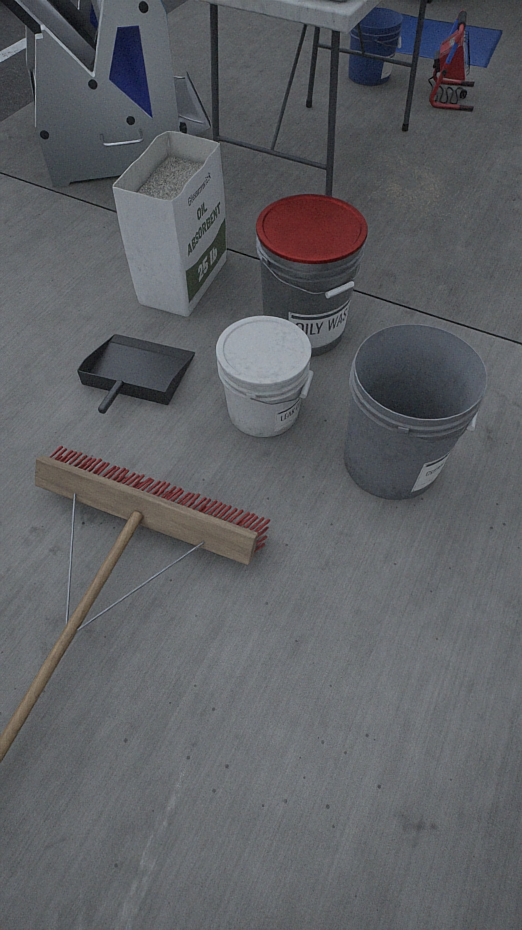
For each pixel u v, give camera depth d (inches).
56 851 43.72
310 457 64.20
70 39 83.79
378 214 90.47
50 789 45.95
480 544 58.33
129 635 52.80
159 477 62.52
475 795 45.99
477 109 109.41
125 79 85.18
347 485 62.16
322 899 42.24
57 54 80.11
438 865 43.45
